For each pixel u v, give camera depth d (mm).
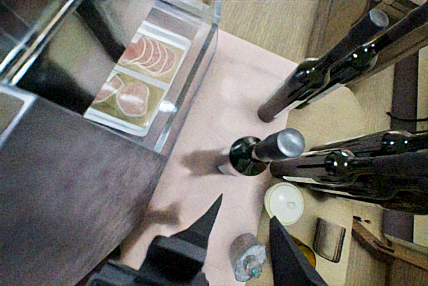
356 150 325
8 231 80
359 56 290
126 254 341
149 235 356
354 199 351
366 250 1209
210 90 453
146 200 327
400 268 1155
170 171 391
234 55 491
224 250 377
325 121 503
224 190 404
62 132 89
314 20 1601
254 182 422
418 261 905
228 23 1405
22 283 100
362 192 264
